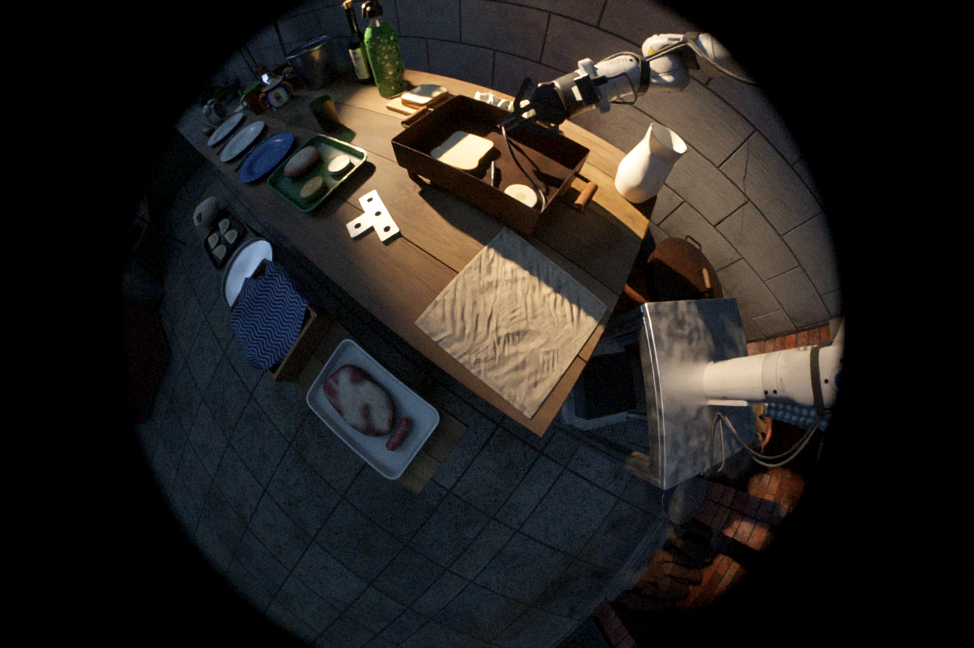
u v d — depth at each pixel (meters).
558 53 0.590
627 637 0.492
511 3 0.470
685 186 0.736
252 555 0.751
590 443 0.673
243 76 1.509
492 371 0.375
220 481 0.856
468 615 0.774
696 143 0.566
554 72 0.673
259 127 0.525
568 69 0.632
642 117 0.632
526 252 0.425
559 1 0.400
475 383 0.372
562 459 1.012
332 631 0.660
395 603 0.775
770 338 0.860
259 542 0.787
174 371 0.989
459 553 0.883
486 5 0.505
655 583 0.757
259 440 0.957
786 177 0.376
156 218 1.276
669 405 0.373
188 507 0.753
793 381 0.186
